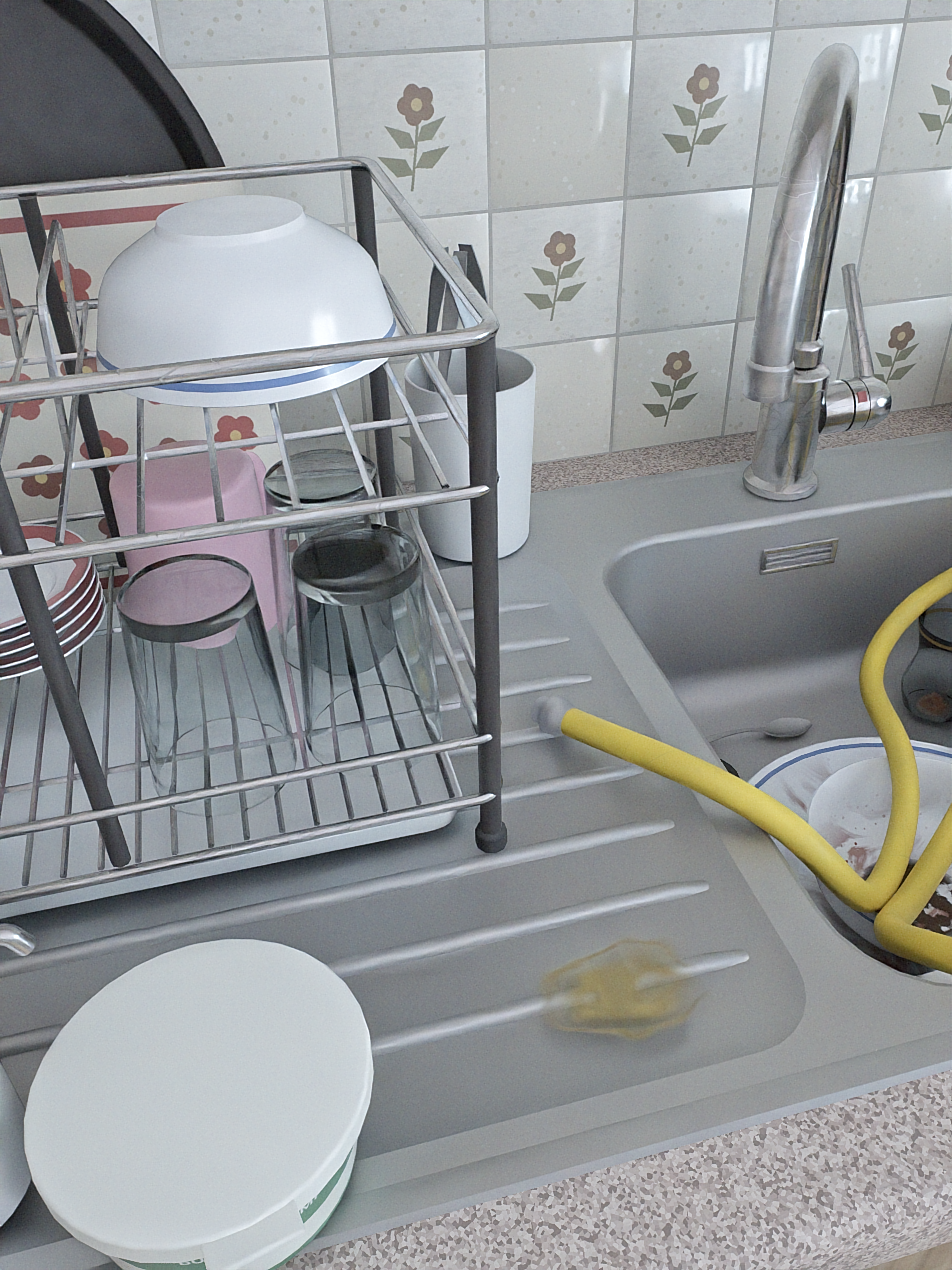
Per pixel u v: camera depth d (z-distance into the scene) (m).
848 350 0.862
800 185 0.502
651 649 0.798
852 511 0.779
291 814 0.533
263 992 0.390
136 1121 0.348
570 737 0.568
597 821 0.536
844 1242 0.373
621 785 0.557
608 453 0.860
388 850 0.524
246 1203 0.324
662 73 0.699
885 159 0.775
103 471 0.615
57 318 0.558
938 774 0.669
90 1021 0.382
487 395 0.372
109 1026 0.380
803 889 0.491
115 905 0.500
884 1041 0.426
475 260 0.656
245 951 0.406
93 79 0.605
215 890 0.506
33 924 0.492
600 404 0.831
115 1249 0.319
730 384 0.853
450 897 0.499
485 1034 0.440
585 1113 0.404
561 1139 0.396
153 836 0.522
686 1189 0.383
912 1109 0.406
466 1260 0.365
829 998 0.442
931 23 0.727
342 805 0.538
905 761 0.648
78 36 0.595
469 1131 0.399
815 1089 0.409
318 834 0.476
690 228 0.766
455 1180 0.384
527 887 0.503
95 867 0.506
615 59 0.687
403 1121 0.410
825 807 0.660
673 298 0.795
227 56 0.629
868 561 0.808
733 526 0.759
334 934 0.483
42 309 0.389
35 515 0.655
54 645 0.388
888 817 0.683
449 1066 0.429
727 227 0.773
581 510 0.780
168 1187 0.329
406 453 0.812
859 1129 0.400
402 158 0.688
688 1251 0.366
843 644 0.847
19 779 0.556
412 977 0.464
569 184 0.726
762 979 0.459
